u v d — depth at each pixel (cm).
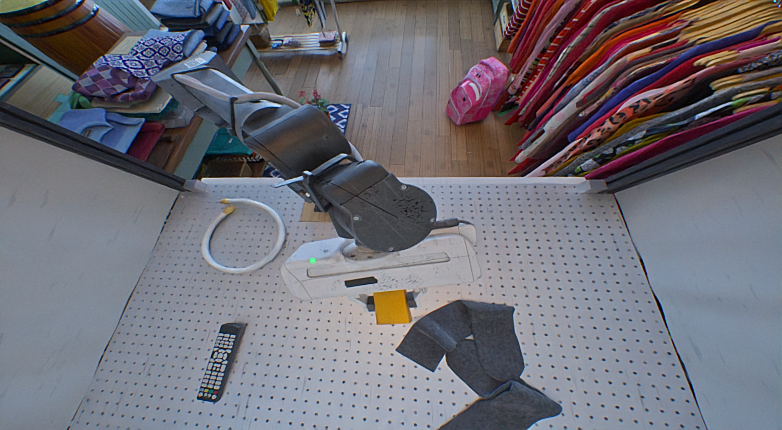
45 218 44.4
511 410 42.4
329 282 22.9
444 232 21.3
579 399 43.0
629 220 54.7
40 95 176.7
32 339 43.2
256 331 52.9
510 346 46.9
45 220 44.4
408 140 175.0
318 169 13.3
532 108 121.3
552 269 52.7
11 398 41.0
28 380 43.1
